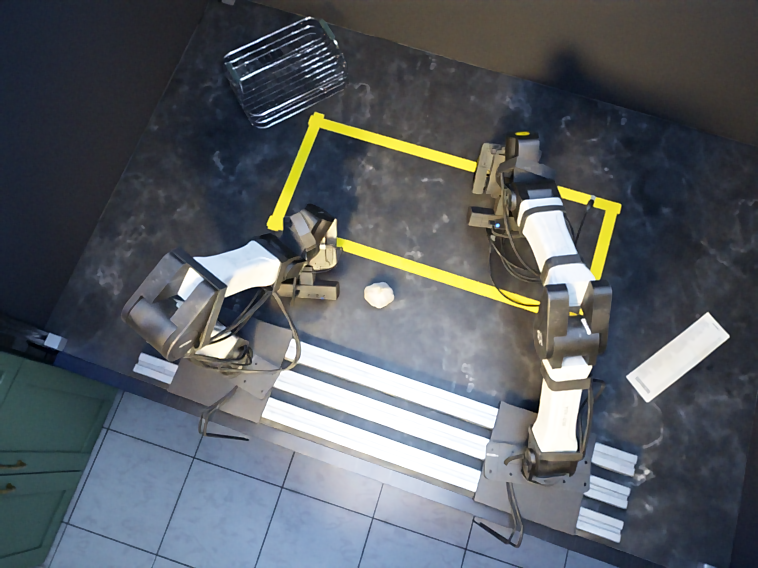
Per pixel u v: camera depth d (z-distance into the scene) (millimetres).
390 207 1315
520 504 1100
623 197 1322
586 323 846
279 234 1298
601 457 1129
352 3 1358
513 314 1248
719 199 1321
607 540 1126
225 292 797
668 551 1120
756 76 1173
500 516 1140
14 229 1062
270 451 2046
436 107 1386
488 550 1959
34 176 1068
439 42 1384
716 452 1170
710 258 1283
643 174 1338
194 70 1413
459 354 1224
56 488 1823
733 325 1242
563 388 887
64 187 1158
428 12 1305
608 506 1142
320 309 1251
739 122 1305
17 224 1065
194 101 1390
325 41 1423
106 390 1951
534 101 1390
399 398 1199
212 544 1964
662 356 1222
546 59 1320
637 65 1249
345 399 1166
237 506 1997
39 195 1097
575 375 876
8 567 1692
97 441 2055
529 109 1385
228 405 1150
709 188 1329
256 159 1348
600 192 1326
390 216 1310
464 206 1316
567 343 840
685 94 1281
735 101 1252
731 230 1301
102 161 1250
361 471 1163
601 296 810
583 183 1332
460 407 1162
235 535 1972
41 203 1109
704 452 1170
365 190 1327
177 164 1345
